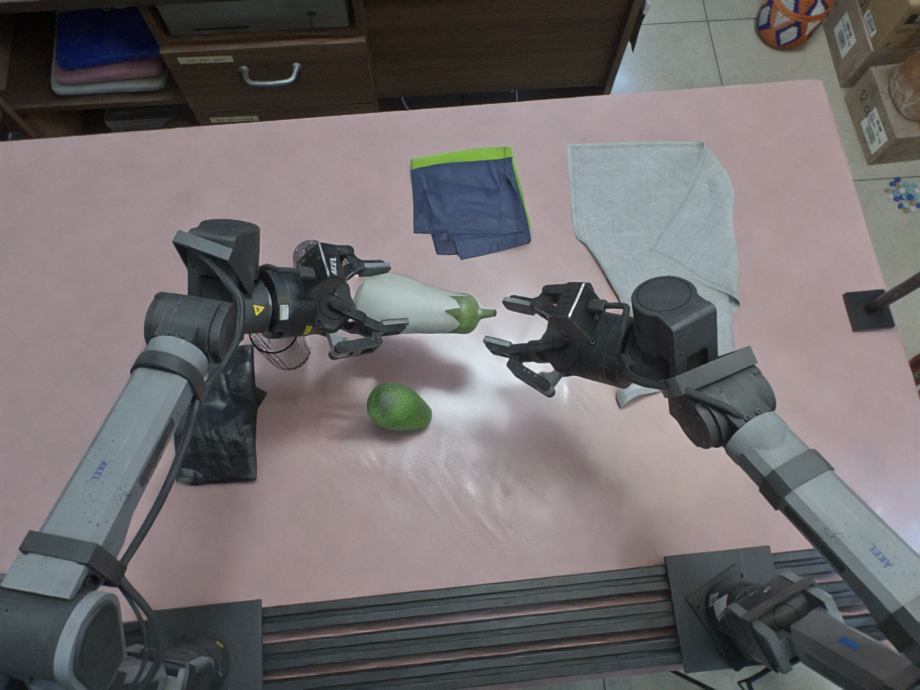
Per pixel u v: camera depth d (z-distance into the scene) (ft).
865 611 2.925
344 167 3.538
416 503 3.036
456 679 2.735
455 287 3.346
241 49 4.592
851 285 3.376
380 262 2.744
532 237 3.432
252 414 3.110
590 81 5.416
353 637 2.777
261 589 2.921
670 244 3.405
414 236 3.426
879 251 6.373
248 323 2.316
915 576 1.602
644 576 2.863
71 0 4.097
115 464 1.721
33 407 3.143
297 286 2.382
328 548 2.974
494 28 4.791
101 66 4.982
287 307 2.348
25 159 3.529
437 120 3.630
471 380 3.207
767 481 1.828
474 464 3.091
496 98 6.357
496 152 3.509
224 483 3.051
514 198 3.427
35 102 5.093
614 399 3.189
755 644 2.301
